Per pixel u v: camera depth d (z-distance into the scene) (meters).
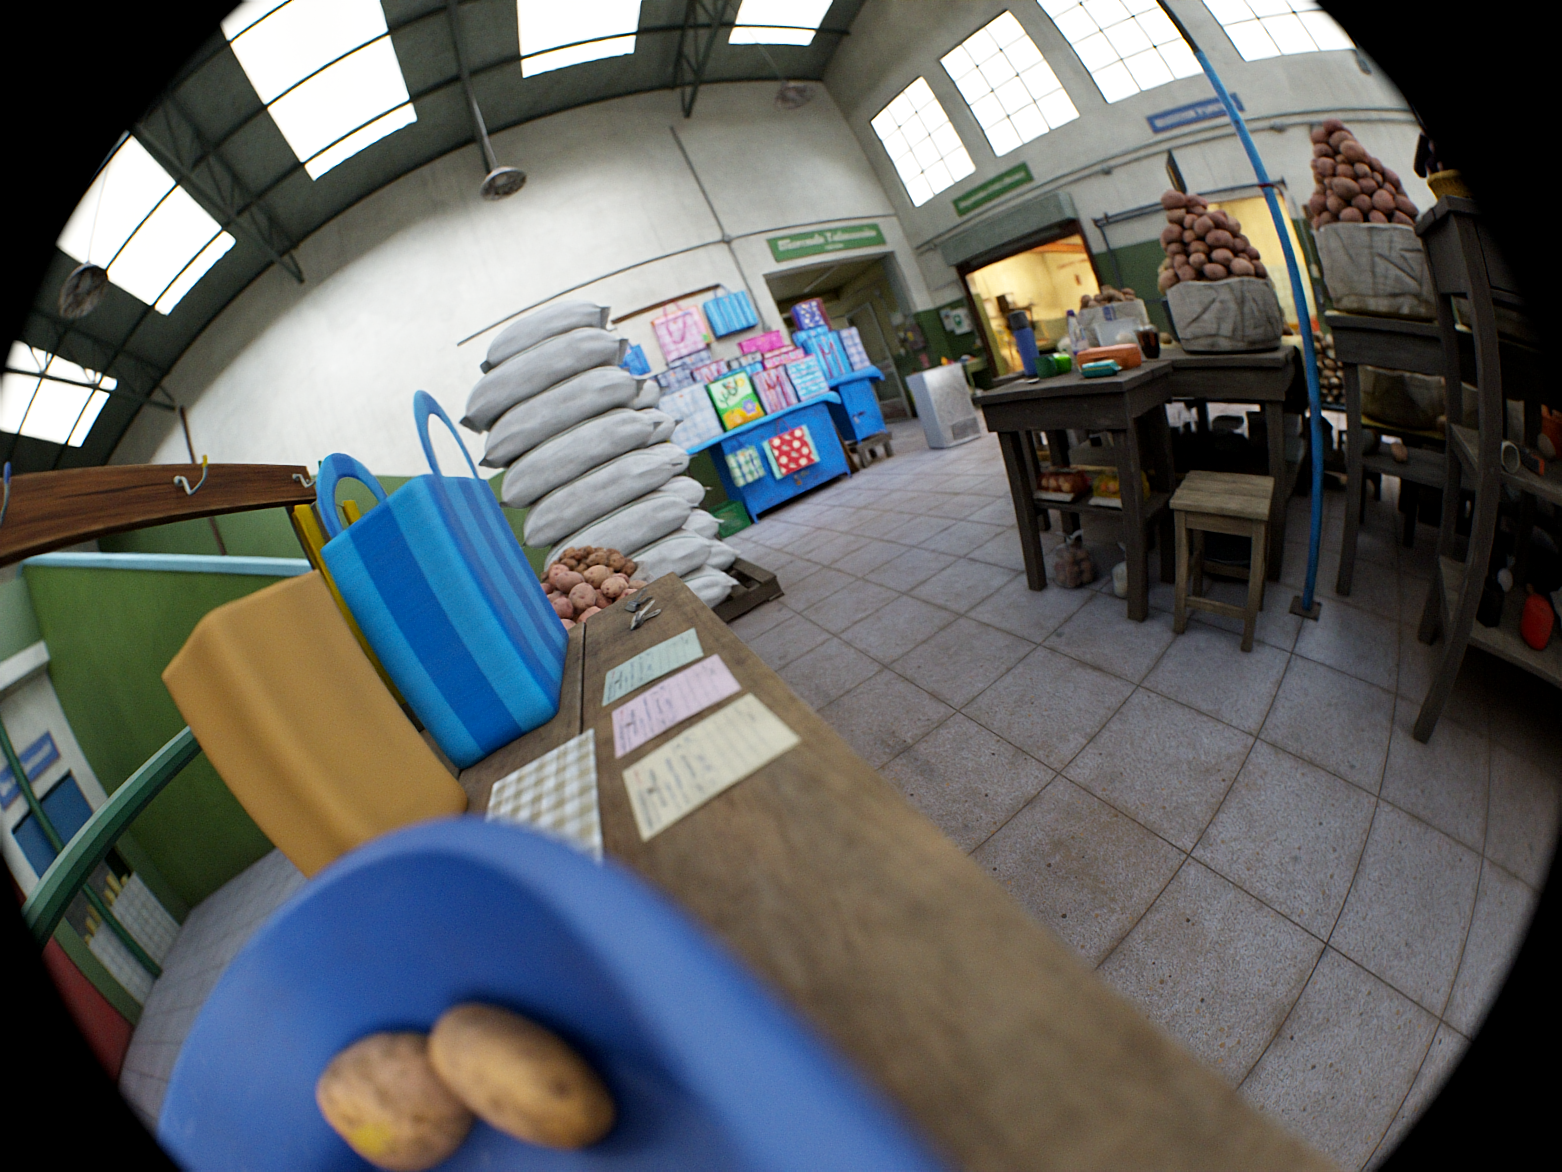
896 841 0.201
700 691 0.402
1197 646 1.047
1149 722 0.949
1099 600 1.465
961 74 2.939
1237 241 0.630
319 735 0.214
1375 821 0.329
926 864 0.183
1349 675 0.602
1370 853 0.299
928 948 0.147
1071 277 6.735
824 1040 0.127
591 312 1.909
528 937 0.113
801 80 4.308
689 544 2.384
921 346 6.646
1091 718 1.066
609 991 0.090
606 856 0.259
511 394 1.830
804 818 0.236
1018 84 2.553
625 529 2.221
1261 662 0.853
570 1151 0.089
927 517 2.932
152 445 1.994
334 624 0.280
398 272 3.472
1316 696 0.651
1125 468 1.071
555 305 1.827
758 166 4.749
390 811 0.256
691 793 0.285
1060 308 7.448
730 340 5.468
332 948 0.109
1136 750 0.907
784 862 0.214
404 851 0.123
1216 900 0.508
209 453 2.750
